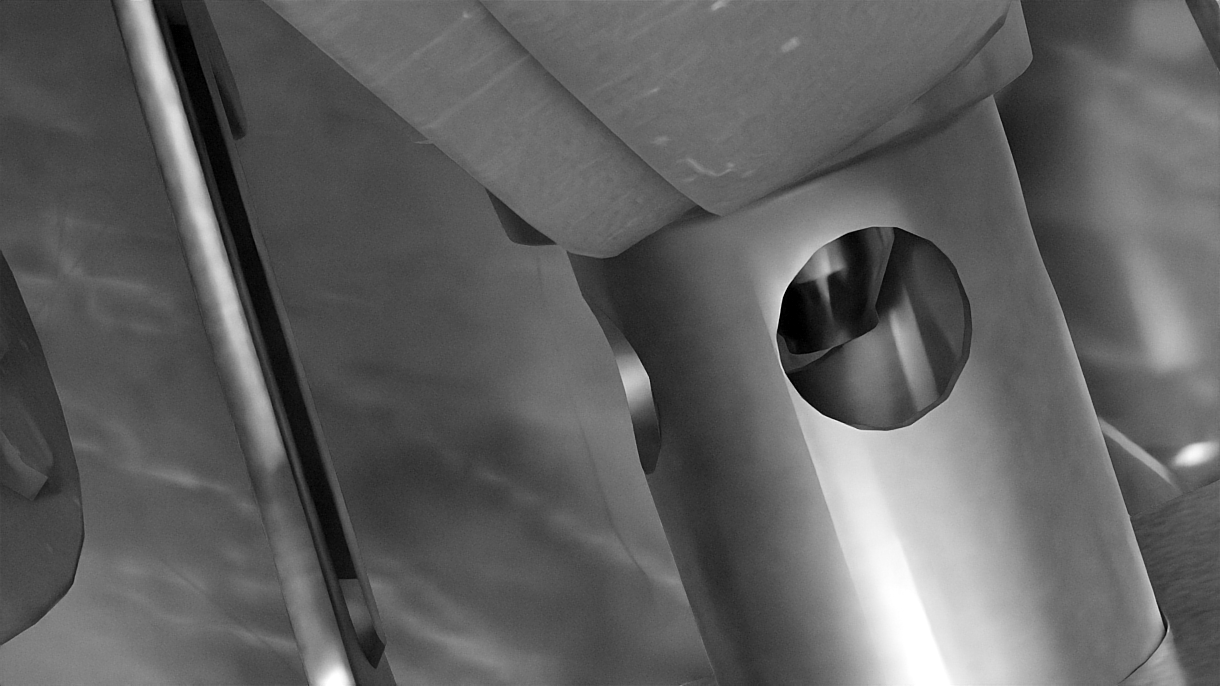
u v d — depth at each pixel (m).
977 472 0.113
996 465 0.113
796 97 0.081
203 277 0.117
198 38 0.126
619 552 0.149
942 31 0.083
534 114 0.079
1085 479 0.116
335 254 0.149
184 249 0.118
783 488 0.113
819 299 0.117
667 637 0.149
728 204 0.085
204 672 0.156
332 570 0.115
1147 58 0.136
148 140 0.150
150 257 0.151
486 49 0.077
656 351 0.114
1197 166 0.136
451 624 0.152
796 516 0.113
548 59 0.077
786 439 0.113
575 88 0.078
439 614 0.152
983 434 0.113
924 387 0.126
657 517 0.148
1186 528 0.130
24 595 0.090
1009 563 0.114
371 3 0.074
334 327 0.150
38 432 0.095
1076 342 0.140
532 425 0.148
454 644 0.152
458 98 0.078
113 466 0.155
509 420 0.148
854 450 0.112
